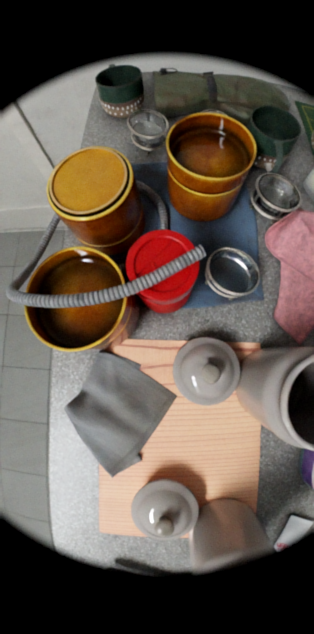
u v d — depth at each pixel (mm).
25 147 664
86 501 324
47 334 275
